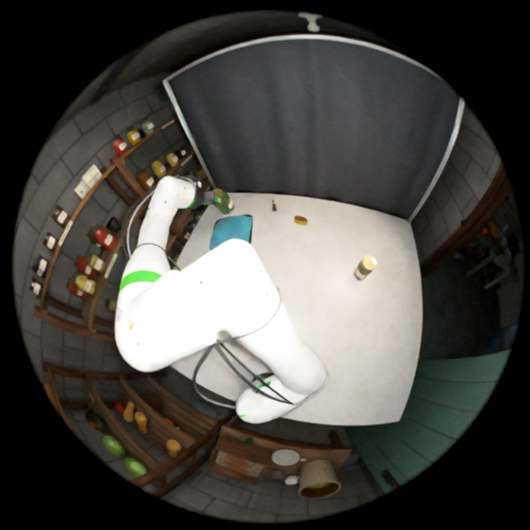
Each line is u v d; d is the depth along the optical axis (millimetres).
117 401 581
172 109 748
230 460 481
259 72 326
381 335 567
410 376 429
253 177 967
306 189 961
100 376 505
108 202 634
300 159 763
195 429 757
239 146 764
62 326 237
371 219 843
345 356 565
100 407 275
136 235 951
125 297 183
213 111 553
